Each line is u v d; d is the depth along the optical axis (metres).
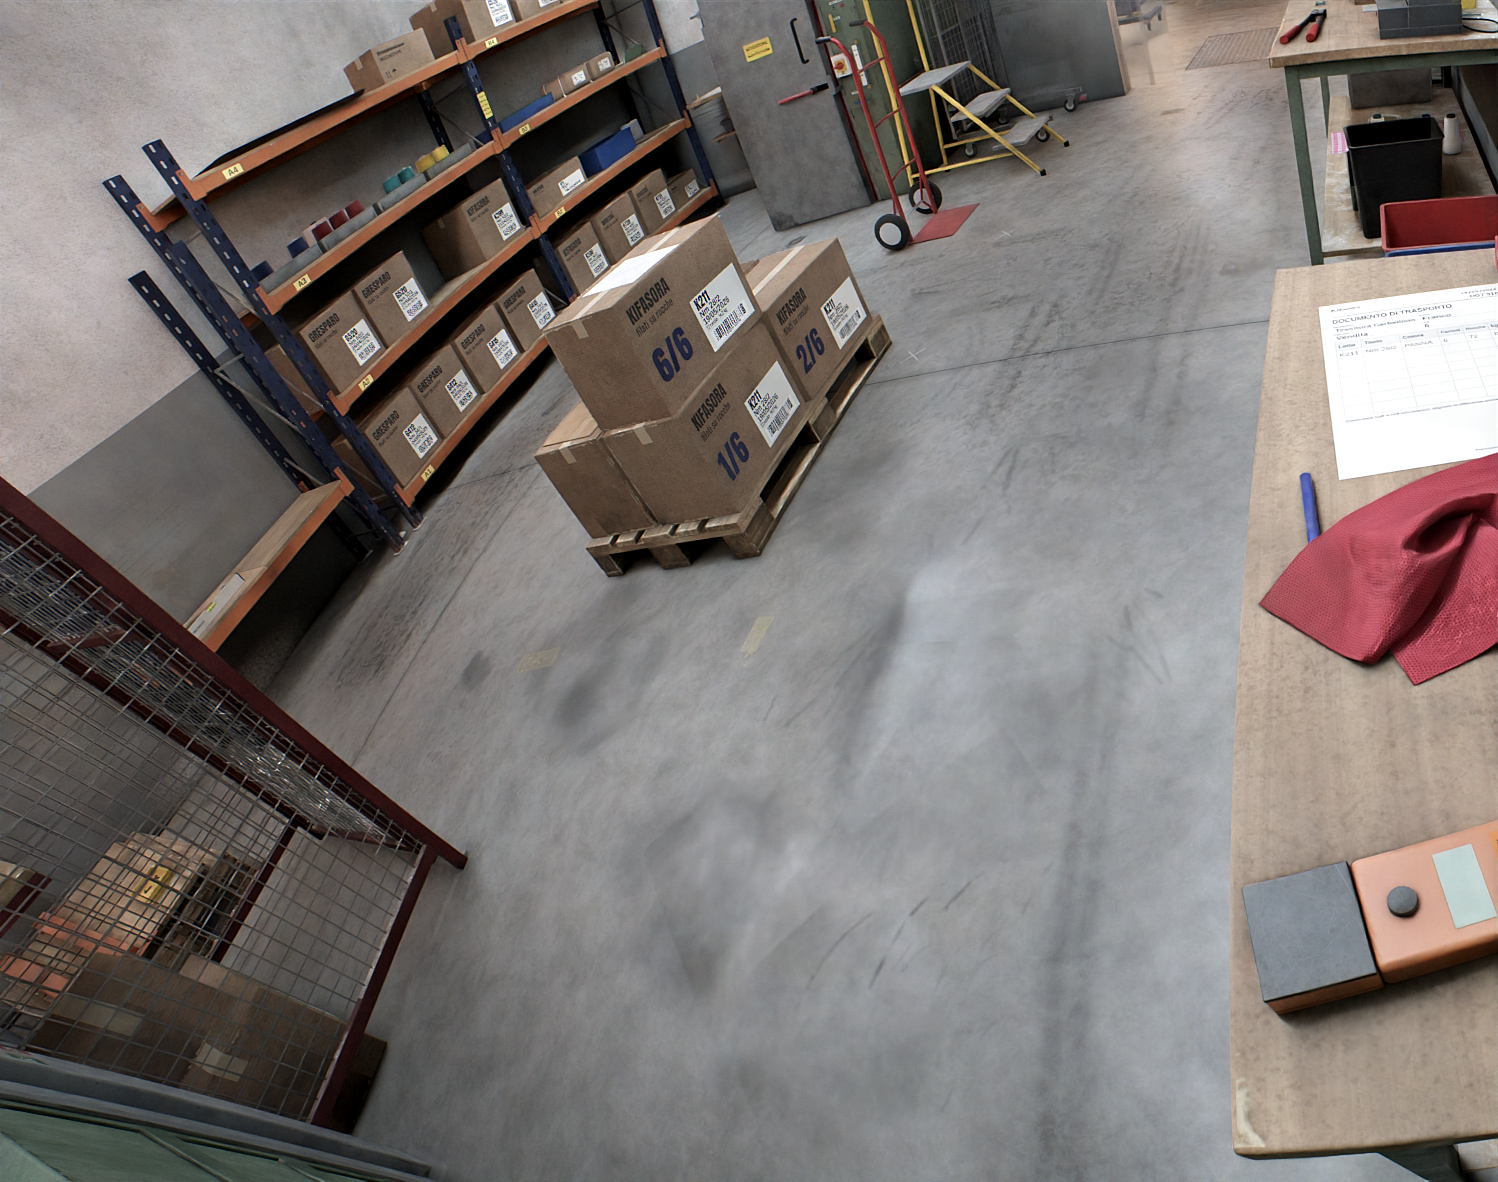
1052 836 1.472
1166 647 1.819
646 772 1.470
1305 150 2.464
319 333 1.547
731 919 1.248
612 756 1.487
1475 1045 0.384
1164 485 2.220
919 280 3.303
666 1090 0.950
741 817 1.425
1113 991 1.258
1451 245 2.293
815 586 1.948
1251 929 0.401
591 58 3.529
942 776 1.553
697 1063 1.010
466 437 2.734
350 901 0.947
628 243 3.806
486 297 2.814
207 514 1.142
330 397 1.626
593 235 3.475
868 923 1.297
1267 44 6.158
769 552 2.046
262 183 1.283
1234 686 1.744
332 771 0.805
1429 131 2.768
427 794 1.263
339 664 1.535
